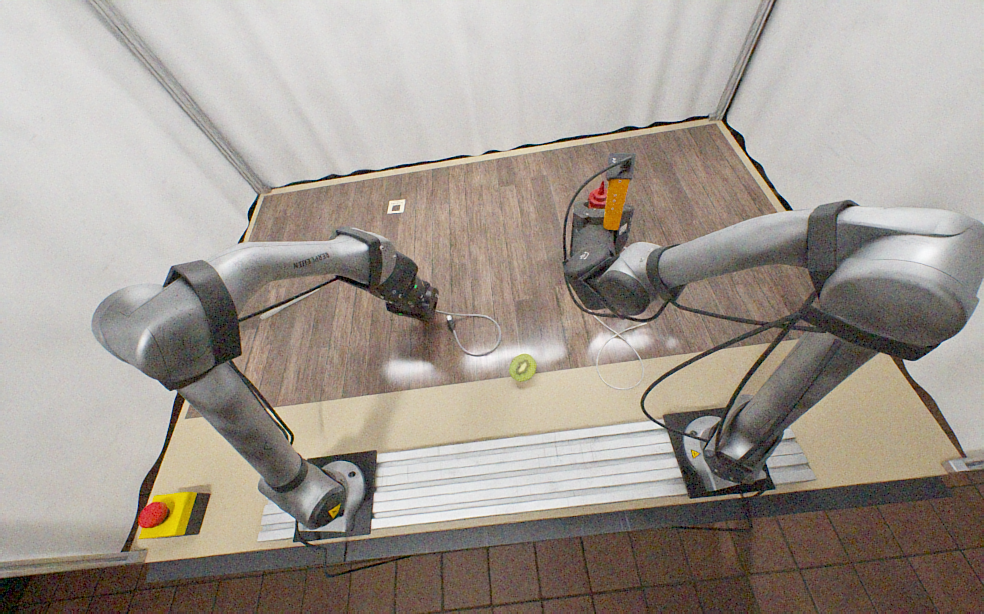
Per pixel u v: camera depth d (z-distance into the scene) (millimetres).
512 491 610
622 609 1079
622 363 743
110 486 675
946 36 554
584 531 605
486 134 1103
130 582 1265
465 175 1100
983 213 534
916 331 223
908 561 1061
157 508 625
